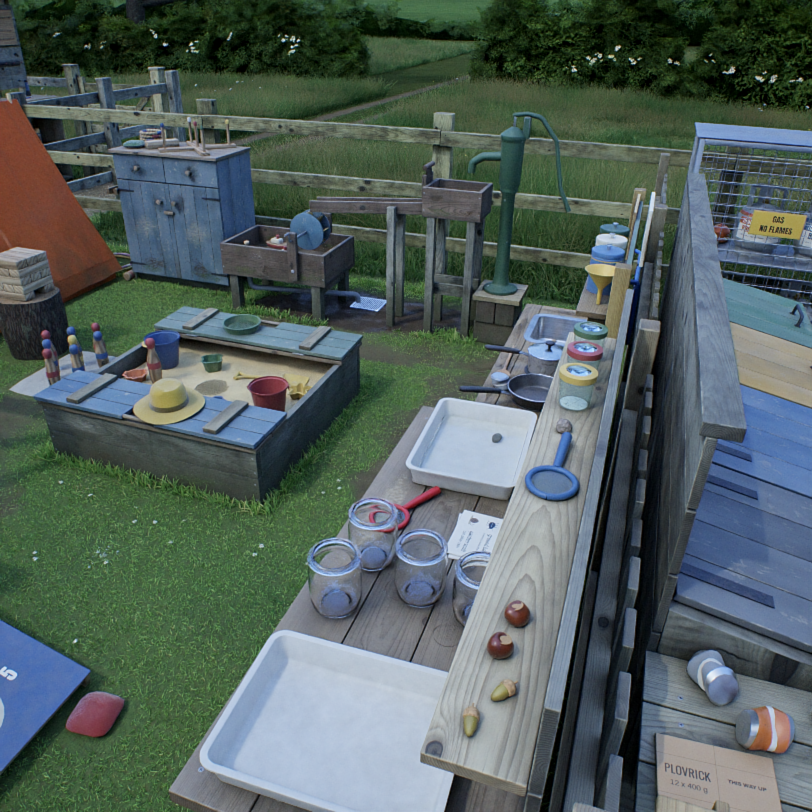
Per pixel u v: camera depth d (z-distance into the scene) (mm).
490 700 796
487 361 3952
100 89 6037
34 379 3641
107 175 6370
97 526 2640
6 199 4381
